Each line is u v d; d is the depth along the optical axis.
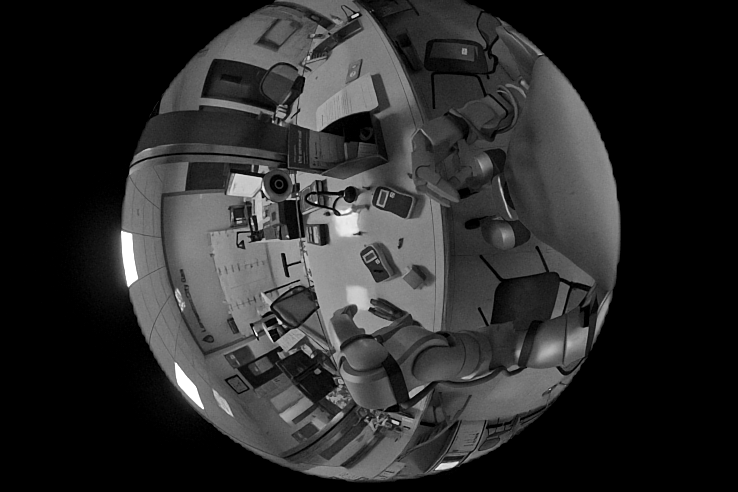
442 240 0.352
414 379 0.083
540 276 0.384
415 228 0.388
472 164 0.150
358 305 0.543
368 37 0.321
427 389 0.083
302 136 0.349
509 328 0.113
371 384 0.070
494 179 0.289
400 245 0.418
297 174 0.647
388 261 0.446
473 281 0.948
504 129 0.140
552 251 0.550
